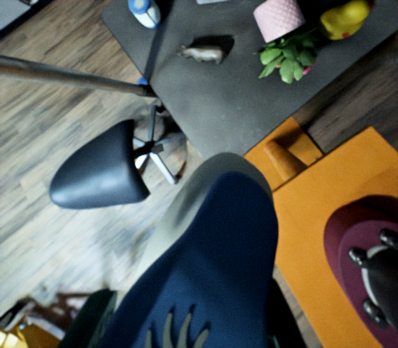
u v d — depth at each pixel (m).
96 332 0.066
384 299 0.272
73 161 0.677
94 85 0.291
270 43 0.400
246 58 0.438
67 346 0.062
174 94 0.450
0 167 1.341
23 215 1.256
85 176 0.639
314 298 0.341
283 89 0.413
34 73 0.205
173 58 0.467
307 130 1.077
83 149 0.707
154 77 0.466
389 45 1.091
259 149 1.087
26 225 1.241
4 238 1.248
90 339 0.063
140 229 1.127
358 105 1.060
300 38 0.368
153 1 0.466
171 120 1.212
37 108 1.382
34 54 1.470
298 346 0.061
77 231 1.184
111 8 0.523
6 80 1.464
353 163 0.363
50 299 1.145
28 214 1.252
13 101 1.422
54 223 1.215
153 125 1.108
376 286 0.282
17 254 1.218
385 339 0.290
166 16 0.491
